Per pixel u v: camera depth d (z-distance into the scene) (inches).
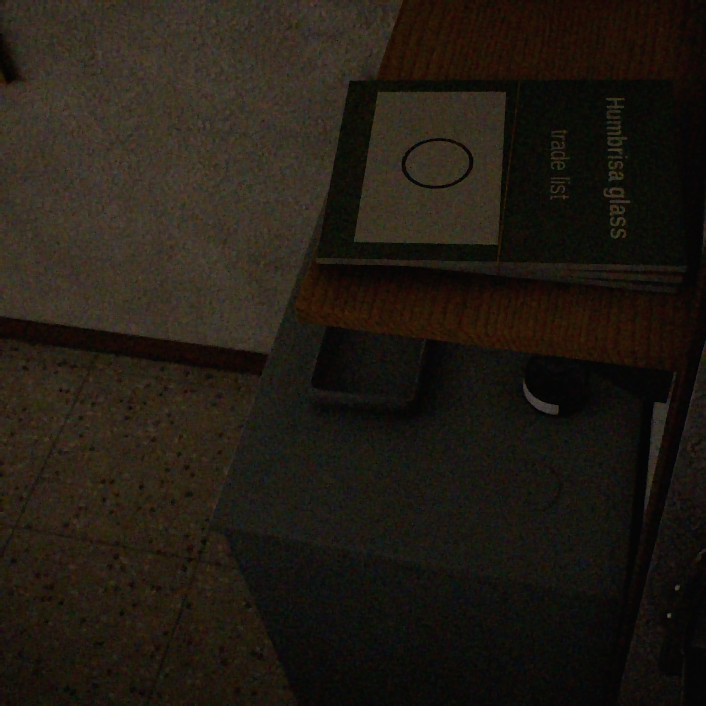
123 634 79.57
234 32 63.88
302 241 77.72
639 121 35.10
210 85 67.74
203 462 88.18
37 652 79.35
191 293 86.20
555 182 33.76
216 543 83.48
